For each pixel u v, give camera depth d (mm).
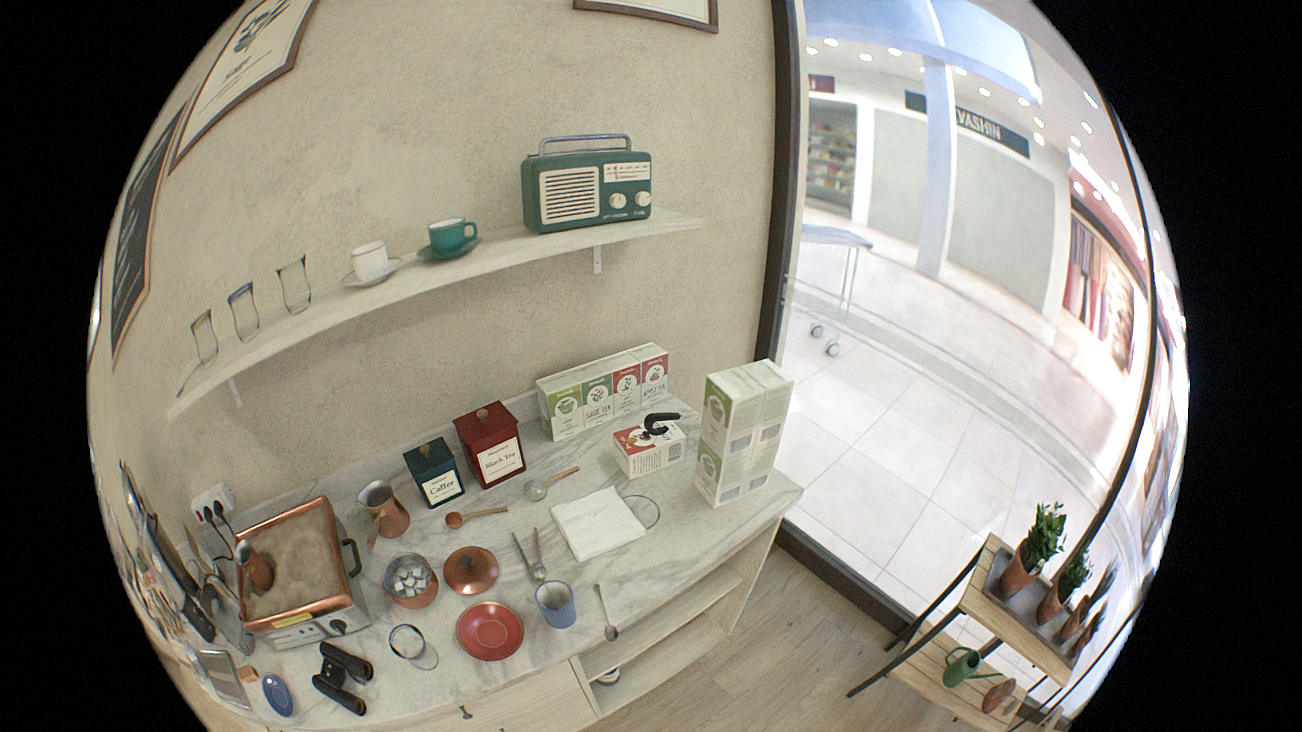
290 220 474
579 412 940
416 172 600
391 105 495
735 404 651
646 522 759
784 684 1159
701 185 1007
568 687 688
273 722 182
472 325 821
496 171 696
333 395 675
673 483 841
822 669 1184
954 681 702
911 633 1155
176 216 206
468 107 591
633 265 1002
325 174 482
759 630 1375
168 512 319
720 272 1198
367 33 354
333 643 457
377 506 714
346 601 454
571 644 551
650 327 1130
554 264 874
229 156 282
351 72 395
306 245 520
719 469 729
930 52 3023
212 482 481
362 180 539
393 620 538
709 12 714
